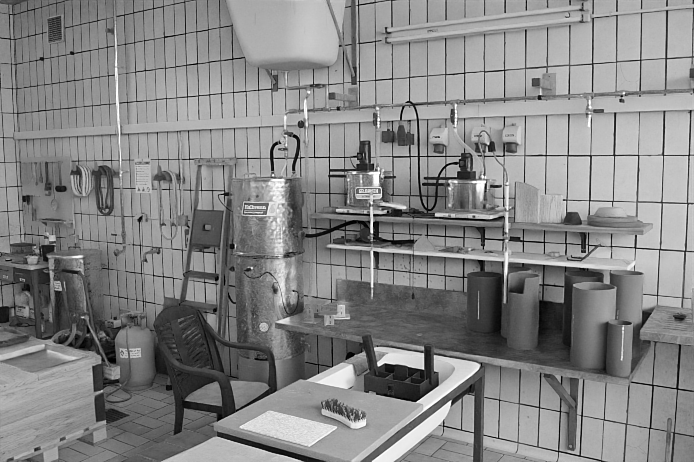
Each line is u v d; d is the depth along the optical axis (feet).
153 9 17.415
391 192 13.969
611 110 11.189
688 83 10.653
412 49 13.362
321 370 15.480
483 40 12.522
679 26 10.634
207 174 16.883
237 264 14.227
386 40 13.346
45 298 21.044
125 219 18.875
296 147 14.430
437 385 10.265
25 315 21.101
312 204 15.139
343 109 13.698
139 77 17.961
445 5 12.878
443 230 13.392
